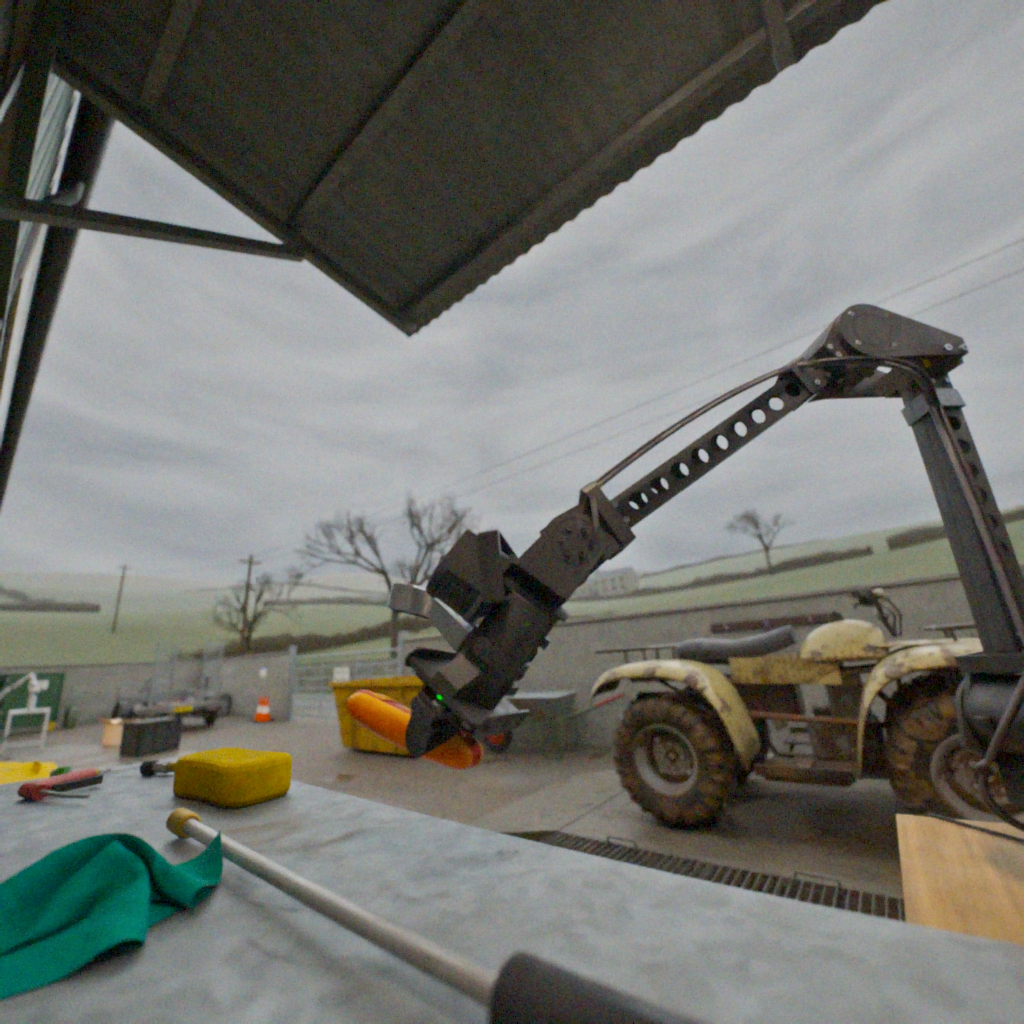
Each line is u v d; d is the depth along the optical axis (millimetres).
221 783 601
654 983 237
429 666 396
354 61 1276
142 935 290
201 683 8507
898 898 1436
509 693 396
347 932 302
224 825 530
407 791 3699
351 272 1942
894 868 1619
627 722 2397
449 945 282
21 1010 232
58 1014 230
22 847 475
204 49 1255
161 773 827
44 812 603
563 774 3919
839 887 1507
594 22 1191
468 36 1225
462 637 423
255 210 1585
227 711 10997
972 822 522
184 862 417
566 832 2242
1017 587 377
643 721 2347
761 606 4147
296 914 328
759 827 2107
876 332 461
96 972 265
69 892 316
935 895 387
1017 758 406
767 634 2463
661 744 2390
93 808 616
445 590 408
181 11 1137
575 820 2398
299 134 1454
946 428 441
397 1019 223
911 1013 199
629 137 1392
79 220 1155
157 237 1323
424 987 245
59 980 258
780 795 2512
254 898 354
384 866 402
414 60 1245
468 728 353
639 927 288
